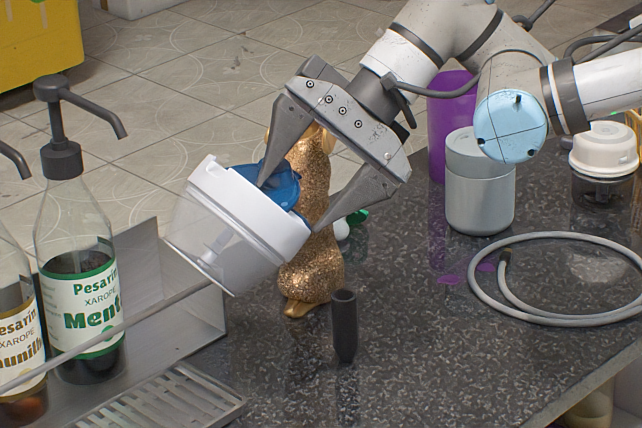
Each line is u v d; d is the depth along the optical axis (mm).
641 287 1581
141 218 3766
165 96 4475
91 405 1420
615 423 1835
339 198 1304
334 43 4811
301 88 1277
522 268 1627
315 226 1309
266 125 4249
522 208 1753
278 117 1280
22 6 4320
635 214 1728
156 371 1443
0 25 4284
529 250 1662
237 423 1390
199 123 4286
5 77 4357
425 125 4206
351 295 1448
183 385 1425
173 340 1517
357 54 4716
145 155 4103
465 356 1475
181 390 1417
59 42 4462
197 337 1521
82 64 4736
